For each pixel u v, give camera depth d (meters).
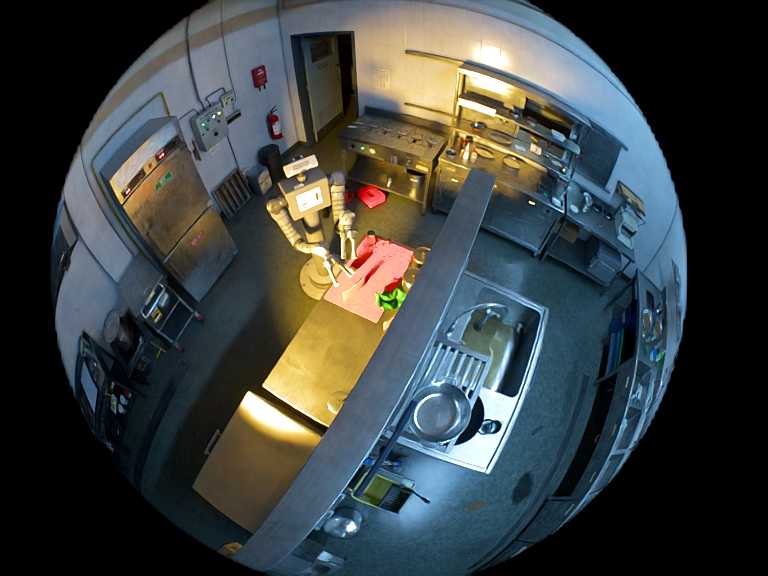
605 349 2.445
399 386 0.873
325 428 2.291
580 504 0.831
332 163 4.104
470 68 2.056
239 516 1.130
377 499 1.856
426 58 2.361
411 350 0.935
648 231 2.086
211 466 1.336
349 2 1.934
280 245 3.335
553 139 2.090
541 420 2.167
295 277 3.102
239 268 3.188
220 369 2.564
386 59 2.575
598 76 1.207
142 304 1.976
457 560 1.308
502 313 2.123
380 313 1.920
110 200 1.805
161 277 2.122
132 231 2.263
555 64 1.559
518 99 2.202
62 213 0.798
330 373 1.723
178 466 1.902
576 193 2.569
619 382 1.672
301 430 1.530
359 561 1.437
